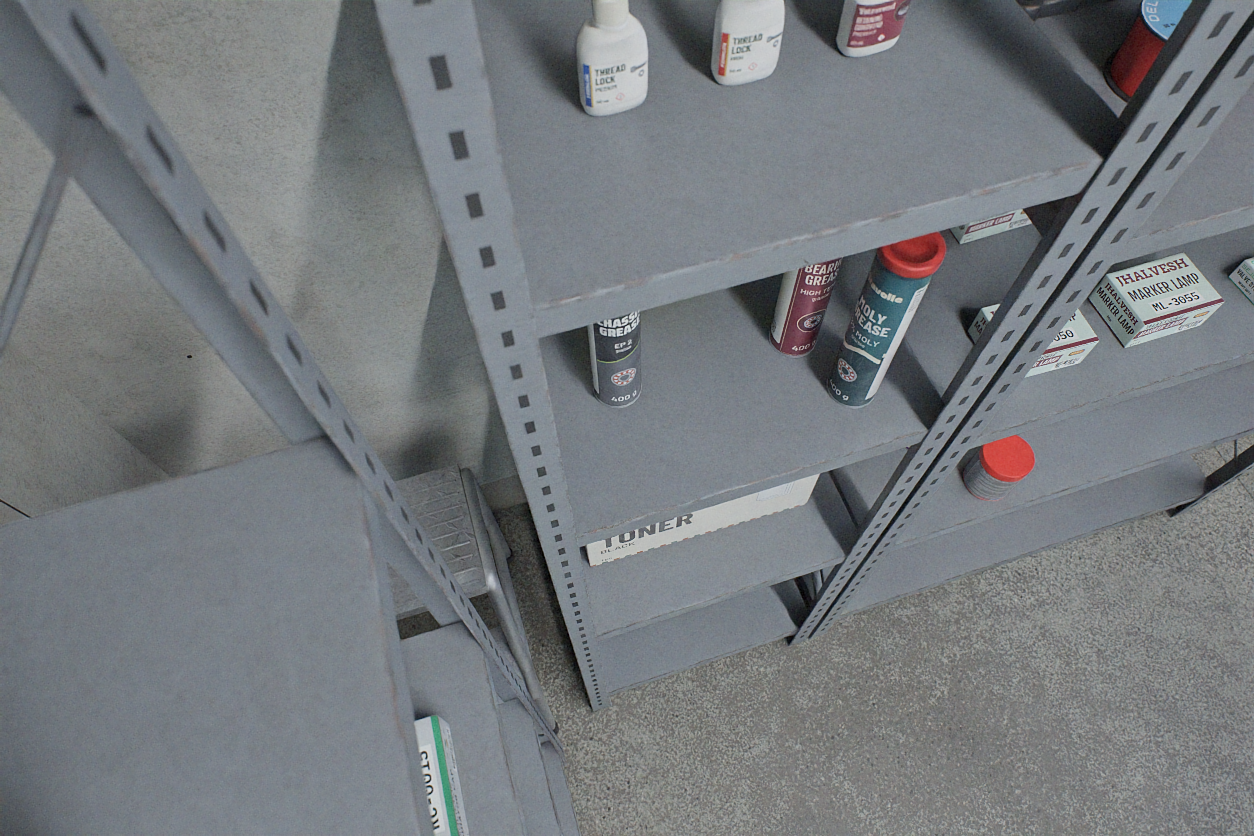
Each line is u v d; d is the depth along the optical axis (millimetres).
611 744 1608
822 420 877
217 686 381
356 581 405
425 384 1349
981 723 1619
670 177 535
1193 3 484
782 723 1623
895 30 577
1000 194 536
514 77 585
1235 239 1081
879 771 1578
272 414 417
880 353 790
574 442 868
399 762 364
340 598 401
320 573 407
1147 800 1548
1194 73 485
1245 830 1521
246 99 833
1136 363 989
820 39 601
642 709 1640
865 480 1311
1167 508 1730
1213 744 1594
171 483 432
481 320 474
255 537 417
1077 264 654
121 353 1078
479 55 330
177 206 259
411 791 359
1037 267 631
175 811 356
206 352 1126
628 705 1644
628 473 850
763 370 909
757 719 1628
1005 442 1234
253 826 352
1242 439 1916
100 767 365
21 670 386
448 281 1156
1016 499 1292
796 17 614
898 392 893
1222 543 1793
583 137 554
